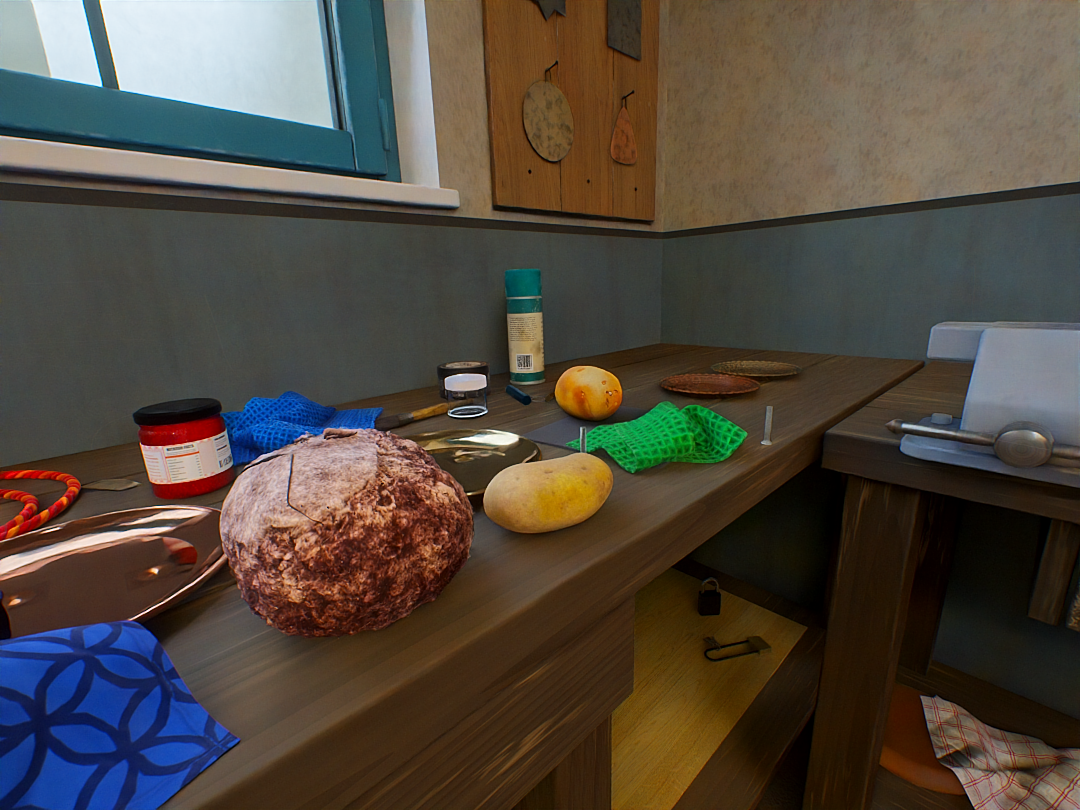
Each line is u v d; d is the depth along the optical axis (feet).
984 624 3.206
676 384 2.634
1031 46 2.560
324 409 2.108
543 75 3.072
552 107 3.140
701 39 3.756
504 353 3.315
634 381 2.843
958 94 2.795
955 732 2.654
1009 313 2.823
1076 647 2.904
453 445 1.763
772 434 1.792
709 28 3.698
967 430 1.228
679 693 3.150
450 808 0.886
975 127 2.772
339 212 2.440
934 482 1.588
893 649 1.903
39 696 0.556
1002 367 1.233
